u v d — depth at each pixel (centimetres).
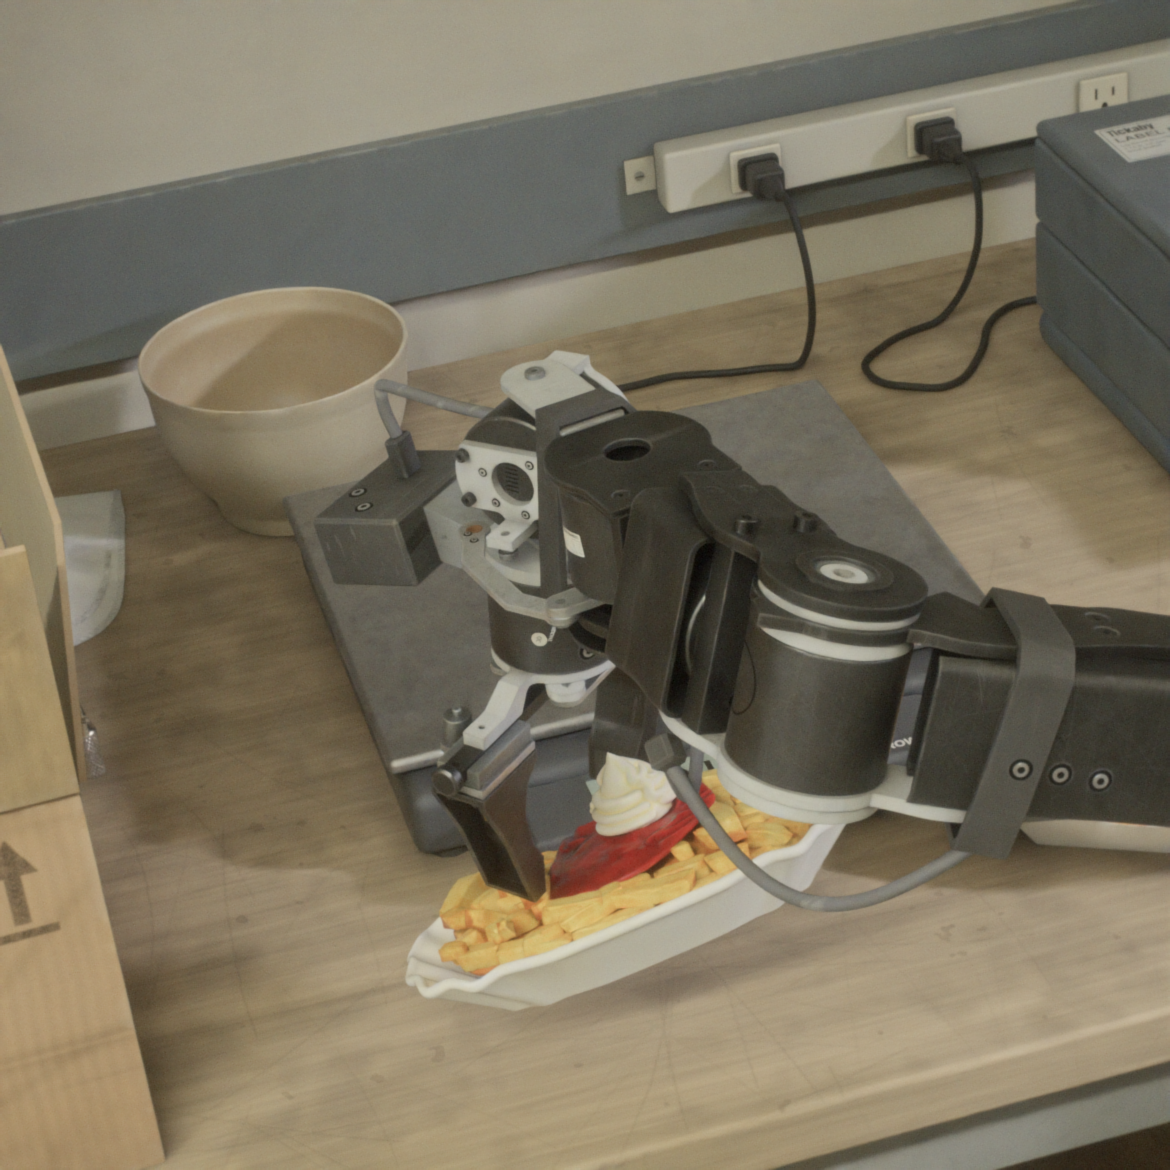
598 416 112.6
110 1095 128.3
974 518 170.5
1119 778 99.8
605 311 196.9
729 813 124.4
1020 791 99.2
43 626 124.8
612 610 107.1
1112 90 190.9
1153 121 177.6
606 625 111.4
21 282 180.1
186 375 179.6
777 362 188.7
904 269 198.1
